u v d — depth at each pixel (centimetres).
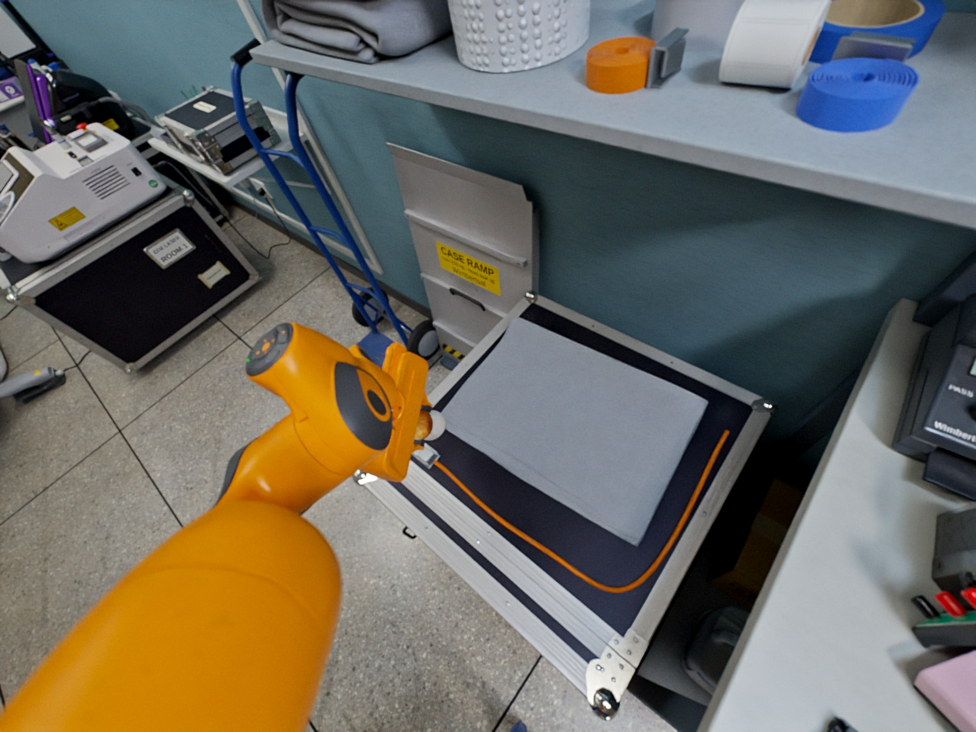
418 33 55.4
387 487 81.7
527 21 44.6
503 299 124.7
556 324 98.4
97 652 14.6
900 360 54.7
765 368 88.0
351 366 44.7
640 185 76.2
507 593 67.9
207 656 15.2
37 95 196.6
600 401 83.6
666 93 40.4
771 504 96.3
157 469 172.8
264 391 187.8
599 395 84.4
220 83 162.2
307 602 19.8
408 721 112.7
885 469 47.6
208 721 13.9
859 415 51.5
